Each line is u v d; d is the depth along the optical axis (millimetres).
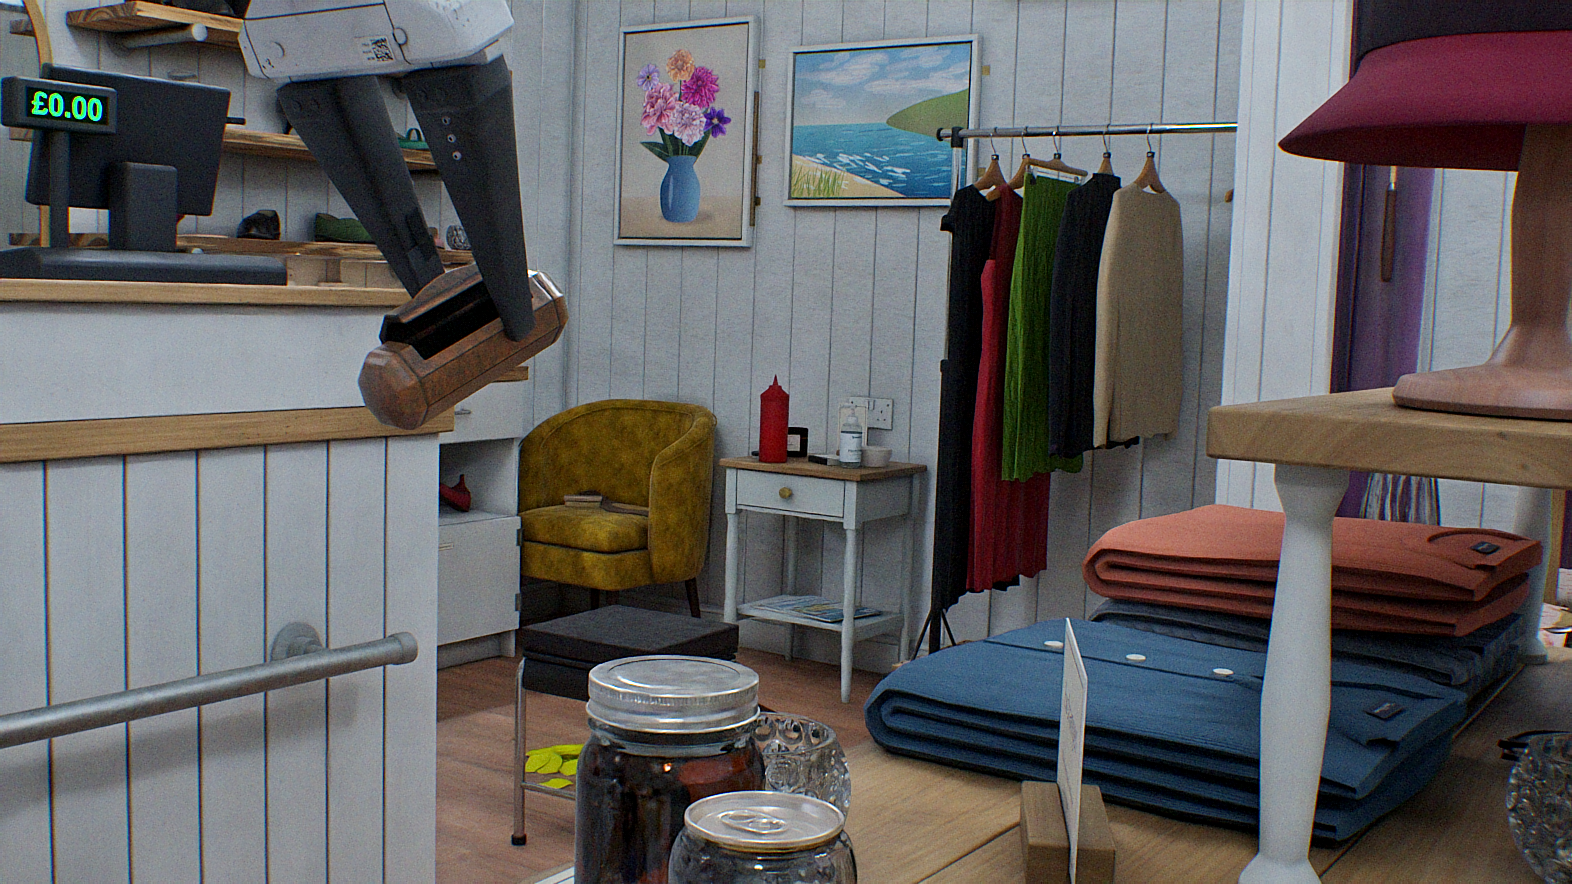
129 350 1685
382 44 535
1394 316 2563
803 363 4660
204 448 1777
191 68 3936
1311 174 2528
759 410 4761
